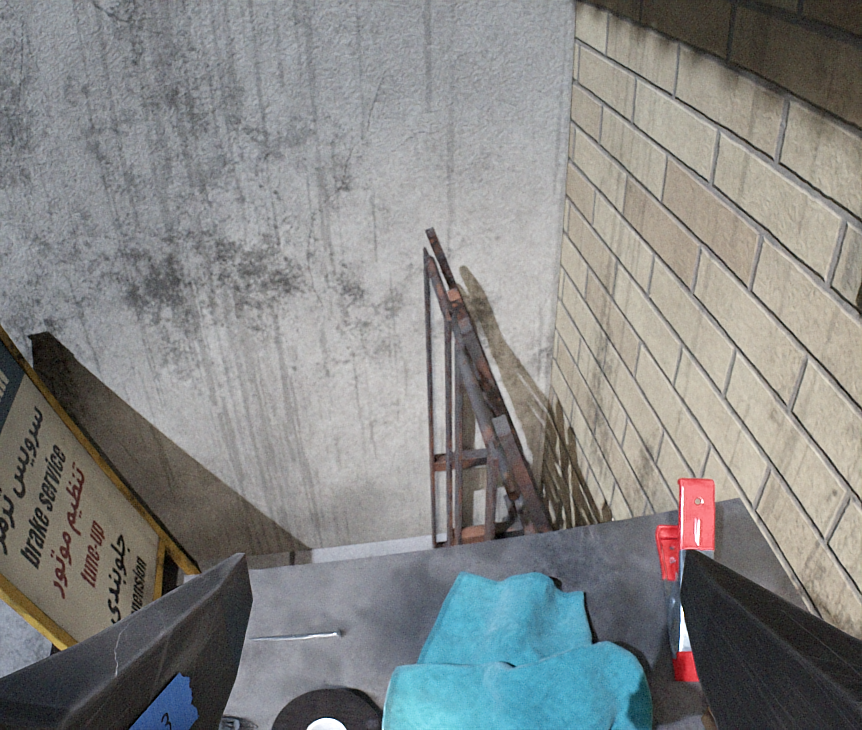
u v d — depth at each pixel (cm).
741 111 66.2
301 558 161.9
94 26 95.2
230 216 116.3
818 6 51.3
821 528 60.0
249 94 105.6
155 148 107.6
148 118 104.7
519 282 132.3
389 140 113.5
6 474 100.7
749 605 9.4
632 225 97.2
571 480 138.9
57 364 126.1
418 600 59.1
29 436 111.0
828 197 54.9
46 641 139.8
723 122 69.9
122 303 121.6
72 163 106.2
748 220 68.1
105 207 111.4
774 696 8.4
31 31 93.4
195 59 101.1
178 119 105.8
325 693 49.7
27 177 105.9
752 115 64.4
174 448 141.3
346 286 127.2
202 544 158.0
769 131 62.0
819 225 56.8
